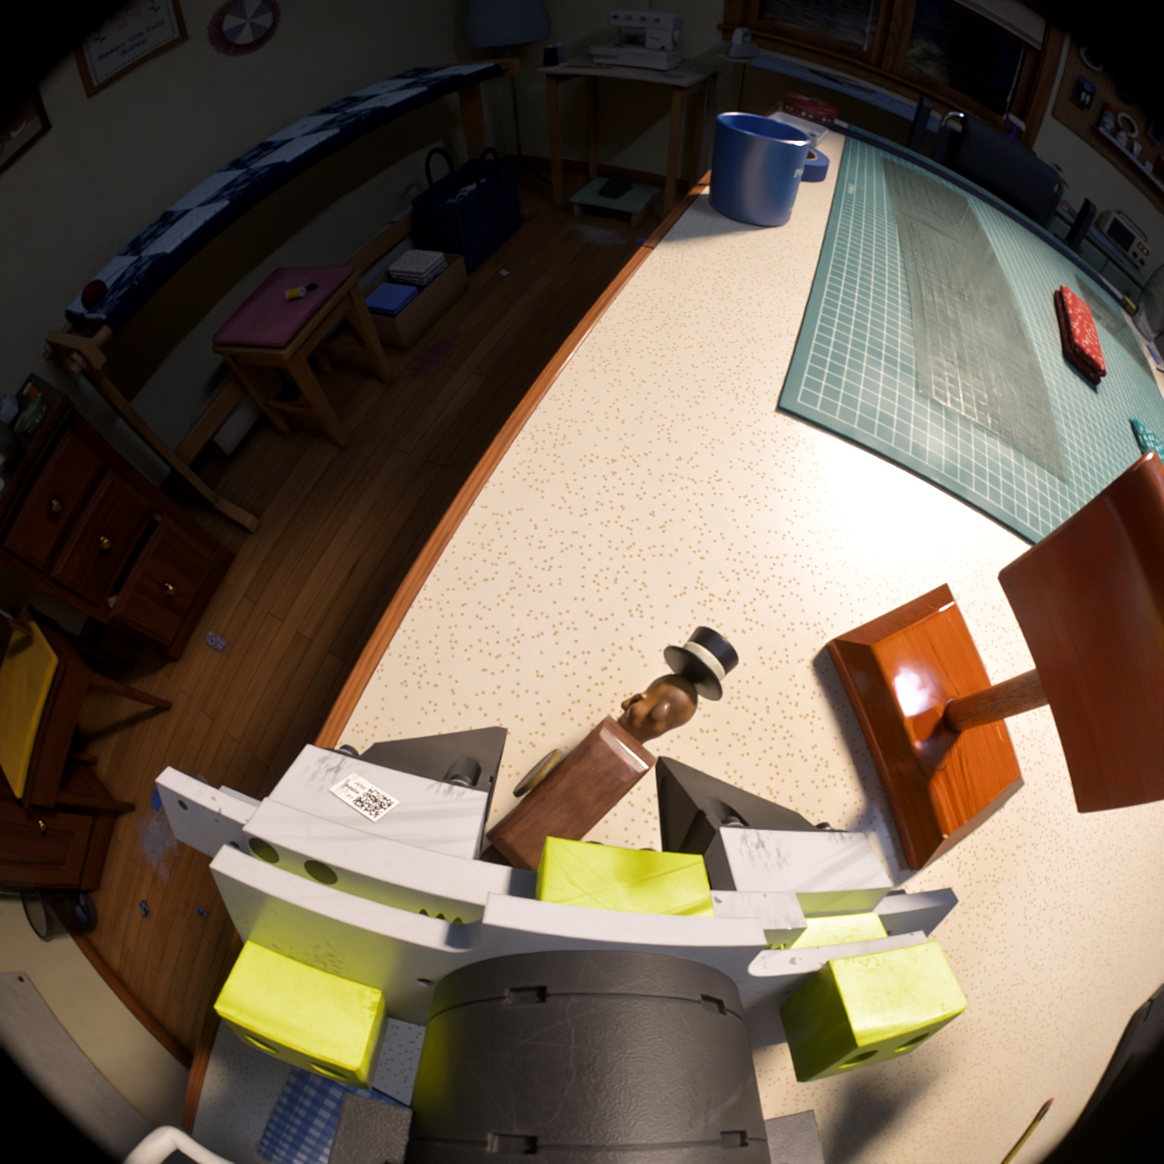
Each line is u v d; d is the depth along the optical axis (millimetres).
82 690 765
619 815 199
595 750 151
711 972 65
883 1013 54
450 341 1537
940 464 258
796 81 1183
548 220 1839
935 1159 86
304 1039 55
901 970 63
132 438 1120
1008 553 239
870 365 289
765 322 306
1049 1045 108
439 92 1001
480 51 1392
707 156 1607
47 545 634
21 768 569
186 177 798
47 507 611
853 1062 53
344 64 952
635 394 280
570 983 58
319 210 1356
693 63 1289
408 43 1078
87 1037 393
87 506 723
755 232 356
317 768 96
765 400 278
